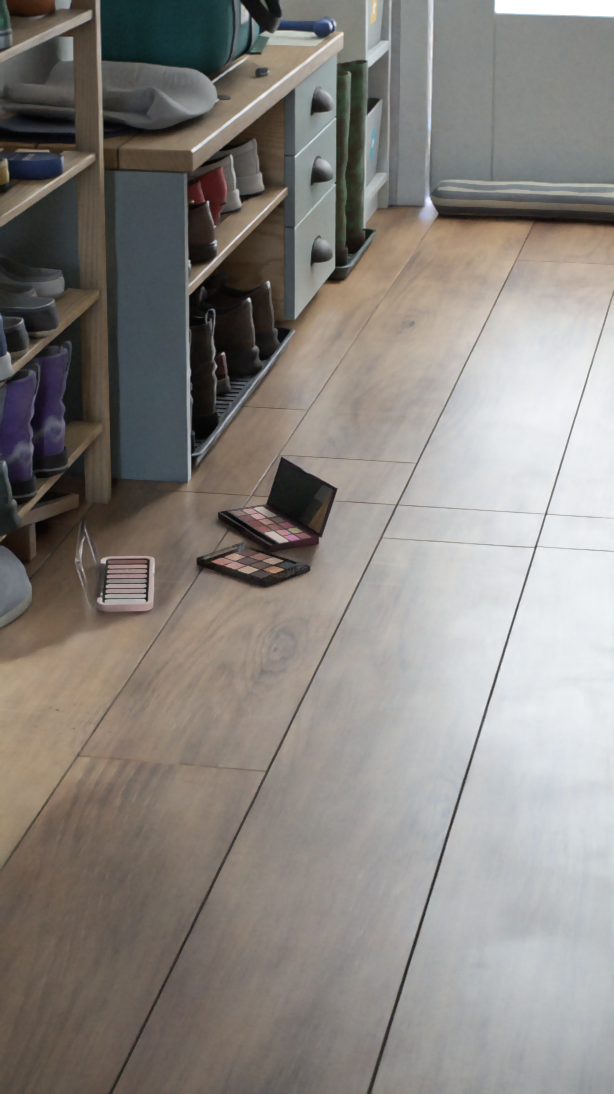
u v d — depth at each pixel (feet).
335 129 14.392
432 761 8.379
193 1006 6.840
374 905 7.403
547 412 12.306
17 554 10.226
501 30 16.614
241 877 7.571
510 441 11.842
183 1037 6.685
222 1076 6.500
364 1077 6.499
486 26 16.624
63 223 10.919
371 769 8.316
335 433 11.953
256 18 12.258
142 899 7.433
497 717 8.732
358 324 13.933
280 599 9.826
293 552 10.347
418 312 14.198
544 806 8.051
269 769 8.320
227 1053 6.609
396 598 9.842
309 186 13.697
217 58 12.098
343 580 10.033
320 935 7.227
